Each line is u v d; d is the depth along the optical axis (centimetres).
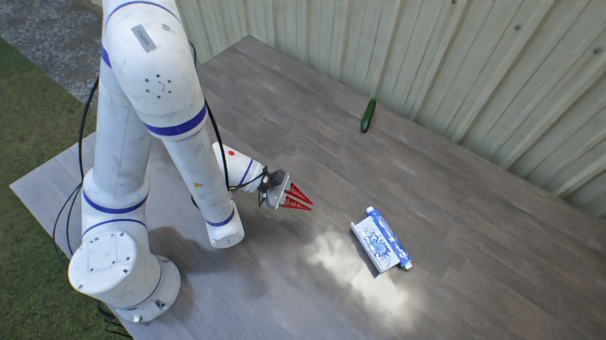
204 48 243.0
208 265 104.6
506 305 97.9
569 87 106.2
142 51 43.1
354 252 107.1
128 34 43.4
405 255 102.2
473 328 94.3
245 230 111.6
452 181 123.2
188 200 118.3
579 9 91.7
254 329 93.9
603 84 100.0
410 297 99.1
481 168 126.7
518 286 101.1
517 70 112.8
